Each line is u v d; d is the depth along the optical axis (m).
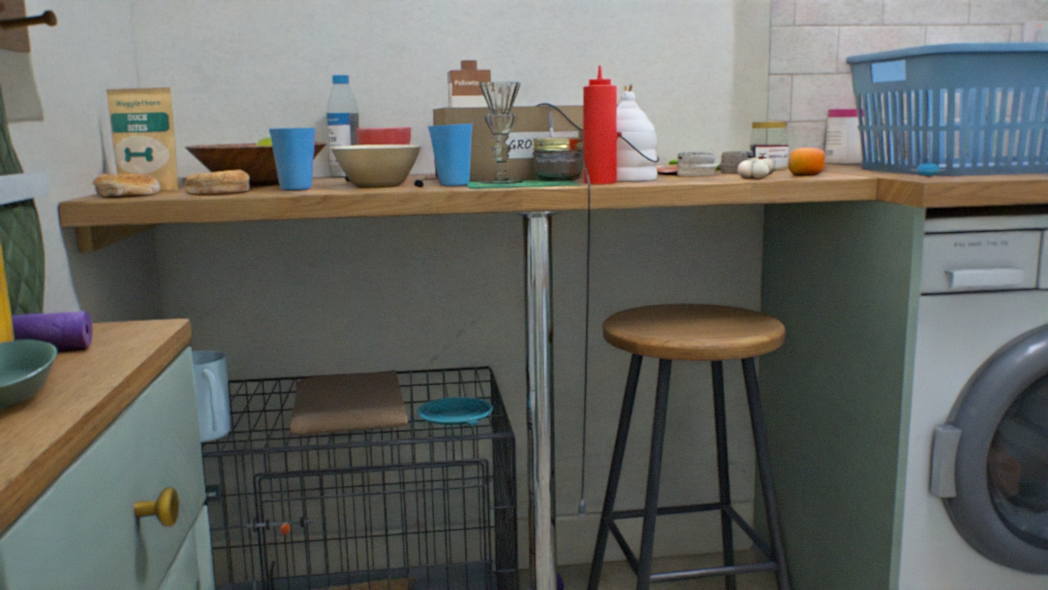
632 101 1.484
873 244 1.492
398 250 1.864
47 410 0.560
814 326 1.727
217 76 1.750
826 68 1.898
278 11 1.741
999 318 1.450
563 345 1.952
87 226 1.374
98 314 1.460
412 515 1.984
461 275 1.892
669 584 1.946
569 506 2.030
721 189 1.433
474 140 1.534
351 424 1.497
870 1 1.882
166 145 1.473
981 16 1.920
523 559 2.024
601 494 2.034
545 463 1.514
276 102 1.774
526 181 1.505
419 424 1.945
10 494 0.448
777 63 1.882
